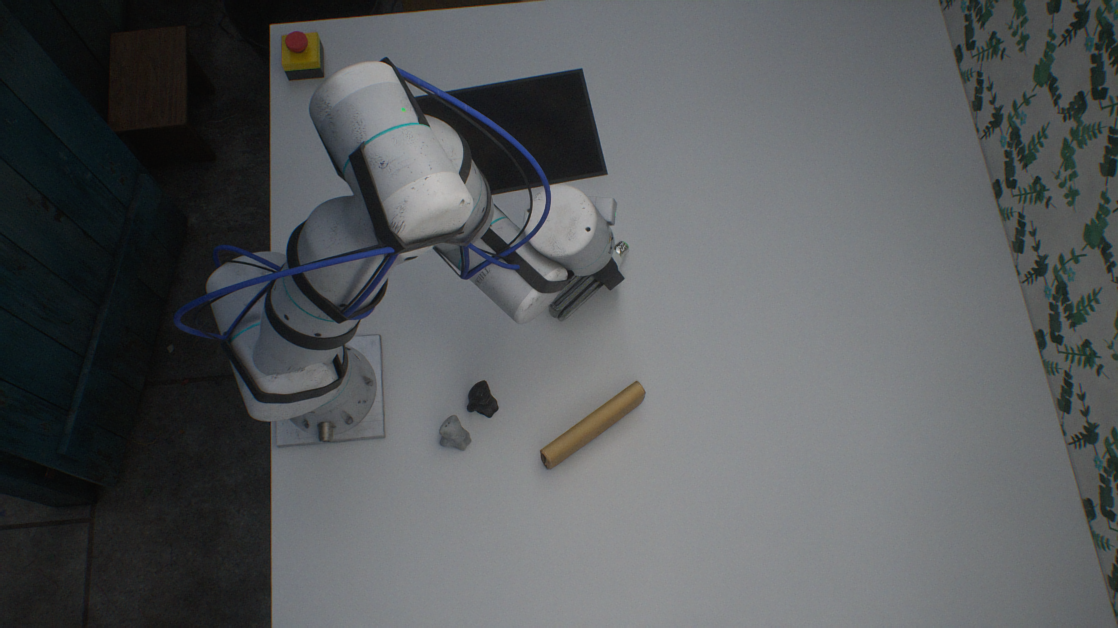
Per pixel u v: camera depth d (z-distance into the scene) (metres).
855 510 1.531
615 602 1.488
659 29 1.841
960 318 1.637
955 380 1.600
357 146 0.911
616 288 1.663
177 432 2.503
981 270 1.666
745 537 1.519
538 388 1.605
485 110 1.783
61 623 2.346
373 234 0.938
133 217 2.325
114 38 2.607
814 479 1.548
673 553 1.512
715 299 1.654
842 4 1.855
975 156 1.740
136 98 2.542
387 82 0.935
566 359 1.621
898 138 1.755
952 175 1.728
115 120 2.521
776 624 1.474
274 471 1.564
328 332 1.075
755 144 1.755
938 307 1.644
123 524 2.425
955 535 1.516
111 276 2.273
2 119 1.816
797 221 1.702
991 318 1.636
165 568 2.387
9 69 1.820
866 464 1.555
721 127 1.767
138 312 2.445
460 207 0.918
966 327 1.631
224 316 1.204
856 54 1.816
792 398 1.594
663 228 1.700
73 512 2.437
